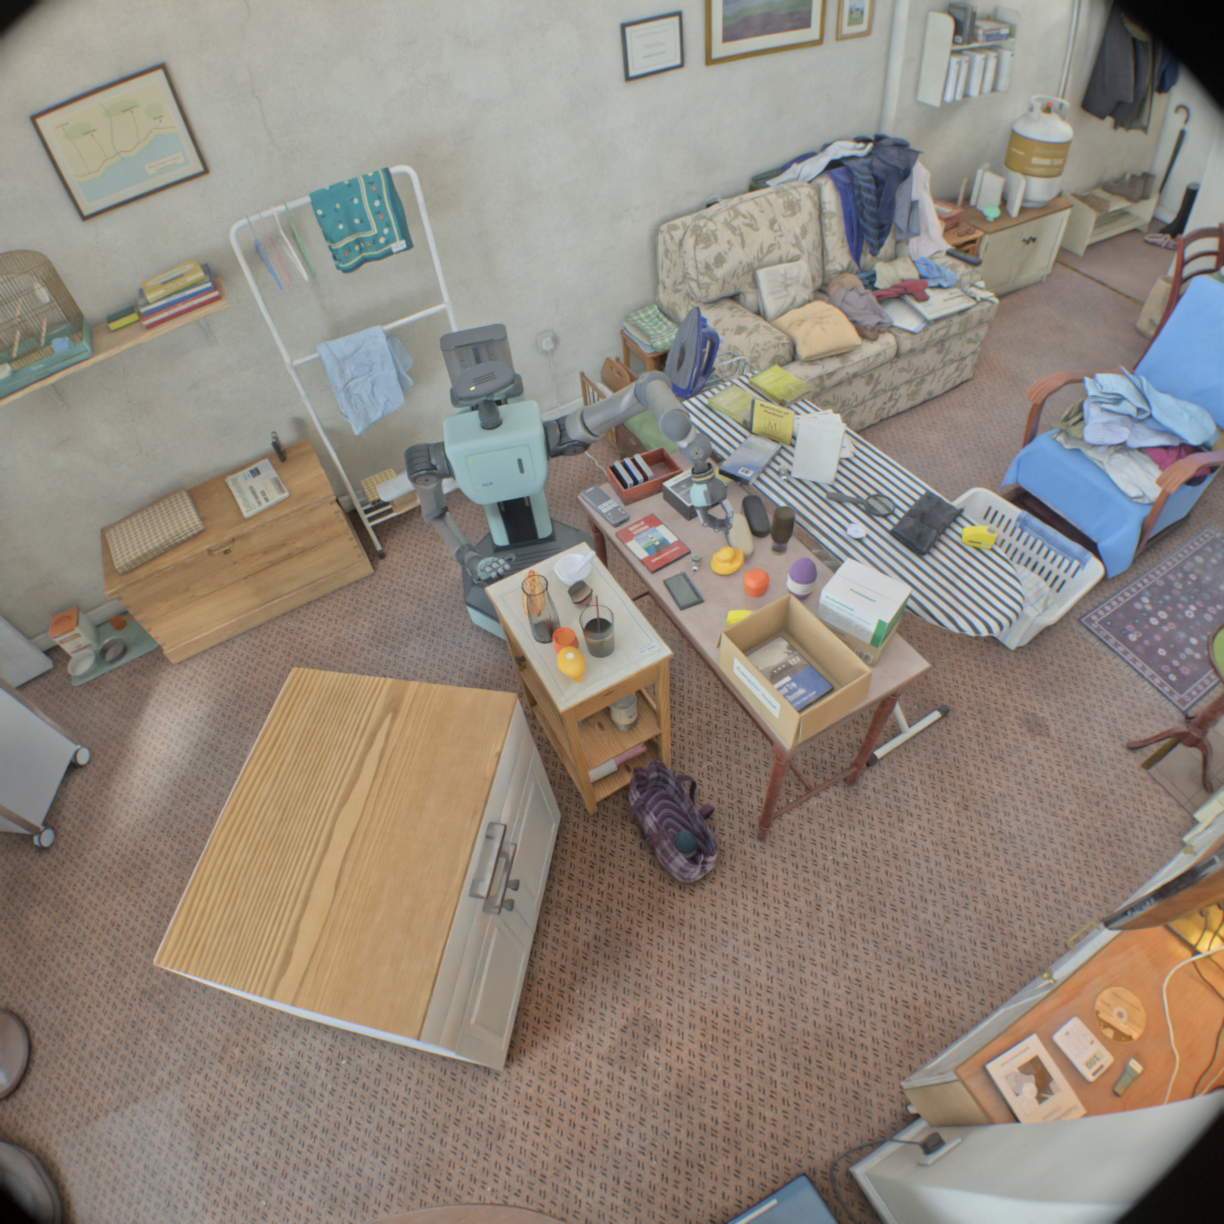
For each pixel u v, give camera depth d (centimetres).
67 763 254.0
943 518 184.5
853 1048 179.9
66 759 253.6
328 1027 198.0
